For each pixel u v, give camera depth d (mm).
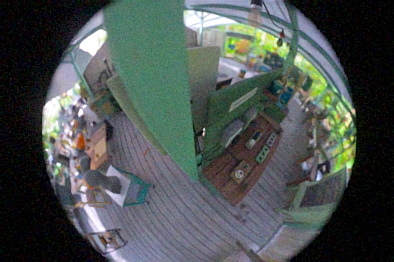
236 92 224
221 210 1158
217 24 3615
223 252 650
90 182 373
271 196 1180
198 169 1001
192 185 1404
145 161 1599
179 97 143
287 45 404
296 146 1707
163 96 122
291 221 599
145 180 1402
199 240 843
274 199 1140
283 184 1261
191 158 400
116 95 131
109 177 660
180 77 118
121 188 727
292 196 929
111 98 2080
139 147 1753
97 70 1312
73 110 1473
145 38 52
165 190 1337
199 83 267
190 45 2880
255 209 1097
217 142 440
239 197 605
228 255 588
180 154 294
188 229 969
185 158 350
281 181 1305
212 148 454
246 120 423
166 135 185
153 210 1115
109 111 2049
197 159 644
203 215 1120
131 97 92
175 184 1404
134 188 1041
